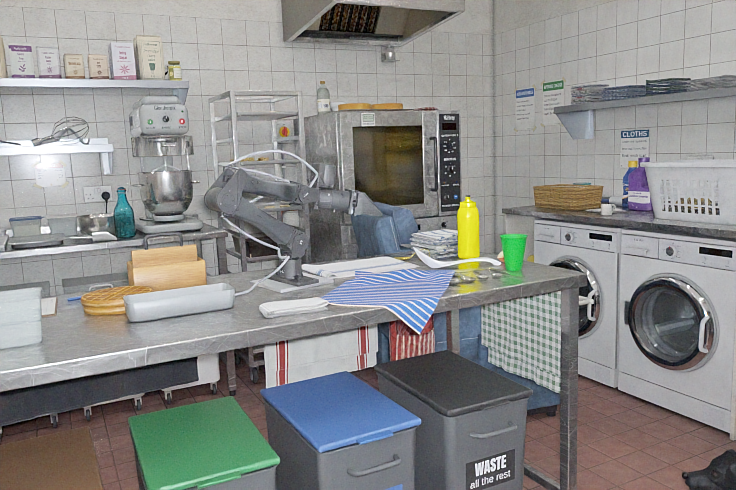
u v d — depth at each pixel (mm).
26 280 3455
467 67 4619
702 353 2727
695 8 3253
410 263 2068
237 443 1608
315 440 1607
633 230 3036
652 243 2942
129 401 3371
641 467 2480
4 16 3266
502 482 1890
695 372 2816
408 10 4157
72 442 1651
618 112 3752
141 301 1568
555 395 2916
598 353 3317
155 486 1412
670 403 2953
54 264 3510
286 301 1561
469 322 2737
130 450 2801
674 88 3303
